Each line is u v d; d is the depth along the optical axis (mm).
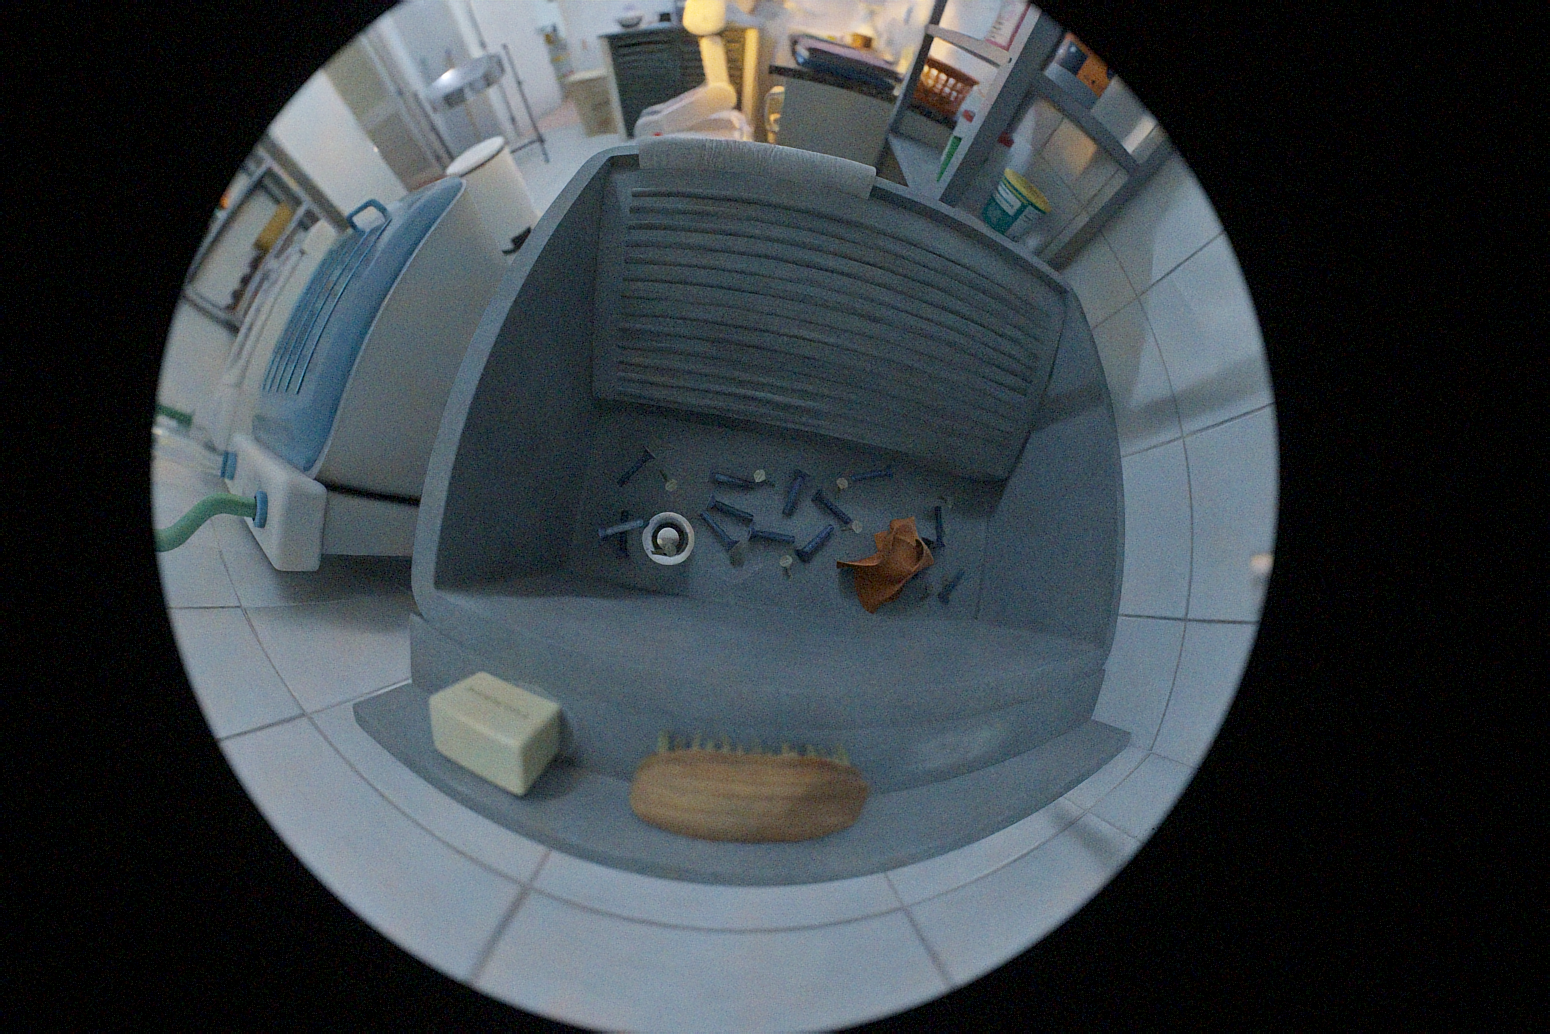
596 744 167
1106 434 219
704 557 454
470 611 182
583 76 1021
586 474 473
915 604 438
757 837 113
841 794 119
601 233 329
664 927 54
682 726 171
